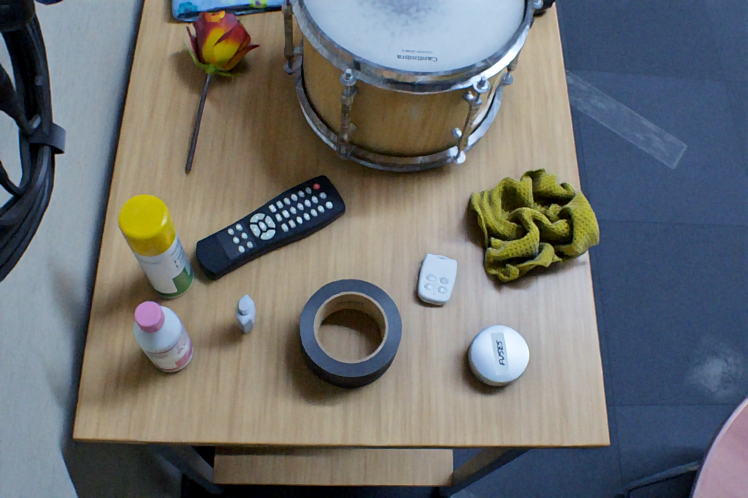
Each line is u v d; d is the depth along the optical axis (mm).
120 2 977
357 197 930
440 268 885
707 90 2200
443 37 804
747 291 1937
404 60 786
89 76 866
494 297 892
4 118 636
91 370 814
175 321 746
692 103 2174
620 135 2101
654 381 1813
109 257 869
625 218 1992
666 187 2044
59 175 781
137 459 1155
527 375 856
